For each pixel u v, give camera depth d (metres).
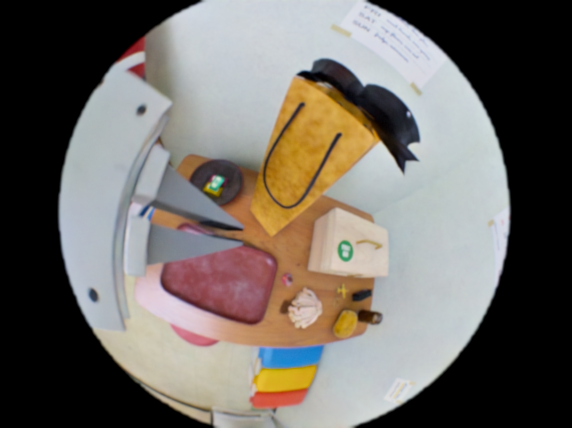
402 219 0.449
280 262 0.386
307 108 0.114
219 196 0.390
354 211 0.553
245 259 0.353
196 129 0.344
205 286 0.292
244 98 0.256
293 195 0.217
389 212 0.530
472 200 0.135
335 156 0.127
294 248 0.414
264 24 0.081
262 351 0.455
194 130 0.348
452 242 0.202
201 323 0.249
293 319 0.290
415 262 0.333
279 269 0.377
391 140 0.089
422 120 0.173
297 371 0.418
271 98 0.254
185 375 0.354
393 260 0.437
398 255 0.421
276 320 0.316
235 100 0.261
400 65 0.090
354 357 0.341
